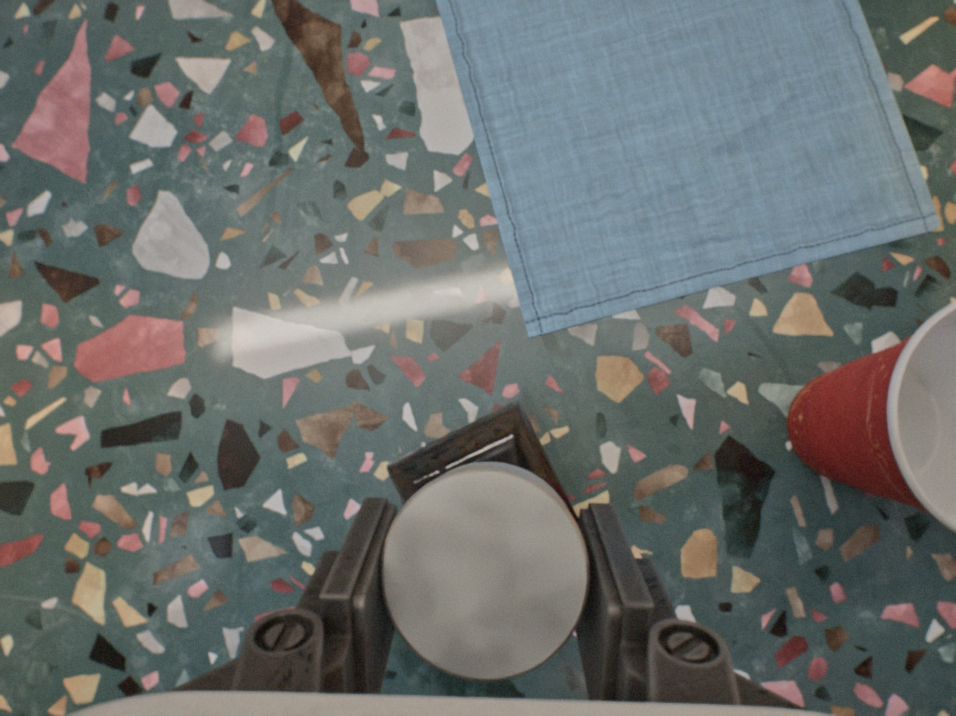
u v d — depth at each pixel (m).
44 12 0.335
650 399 0.292
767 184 0.297
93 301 0.316
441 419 0.298
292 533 0.298
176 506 0.303
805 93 0.300
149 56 0.328
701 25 0.307
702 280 0.294
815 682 0.275
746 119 0.300
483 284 0.303
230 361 0.308
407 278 0.306
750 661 0.277
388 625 0.129
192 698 0.063
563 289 0.299
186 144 0.321
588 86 0.308
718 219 0.297
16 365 0.316
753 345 0.291
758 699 0.090
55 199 0.324
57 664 0.299
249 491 0.301
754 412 0.288
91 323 0.315
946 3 0.300
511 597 0.114
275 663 0.088
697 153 0.300
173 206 0.318
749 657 0.278
